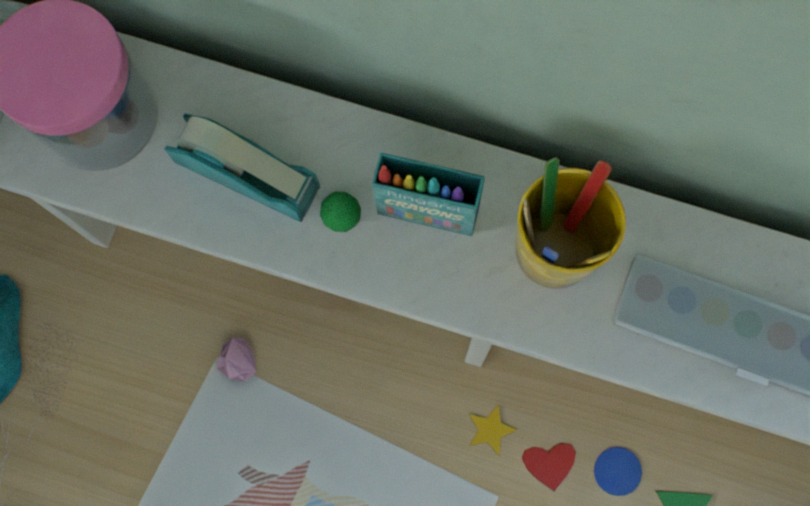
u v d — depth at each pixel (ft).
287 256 2.409
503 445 2.837
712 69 1.914
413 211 2.322
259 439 2.841
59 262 2.968
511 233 2.420
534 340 2.359
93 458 2.834
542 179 2.158
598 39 1.943
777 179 2.316
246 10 2.352
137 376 2.888
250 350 2.883
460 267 2.401
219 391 2.874
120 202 2.443
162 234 2.424
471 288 2.388
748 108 2.022
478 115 2.524
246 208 2.438
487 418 2.848
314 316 2.926
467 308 2.377
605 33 1.912
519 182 2.450
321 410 2.860
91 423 2.857
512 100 2.364
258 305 2.934
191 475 2.819
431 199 2.191
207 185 2.452
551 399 2.866
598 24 1.887
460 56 2.220
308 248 2.413
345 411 2.861
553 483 2.805
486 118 2.527
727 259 2.402
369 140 2.477
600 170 2.089
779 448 2.831
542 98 2.298
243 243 2.417
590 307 2.376
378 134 2.480
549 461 2.819
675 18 1.779
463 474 2.819
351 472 2.819
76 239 2.984
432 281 2.393
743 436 2.839
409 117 2.697
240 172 2.316
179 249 2.975
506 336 2.361
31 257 2.972
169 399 2.872
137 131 2.485
